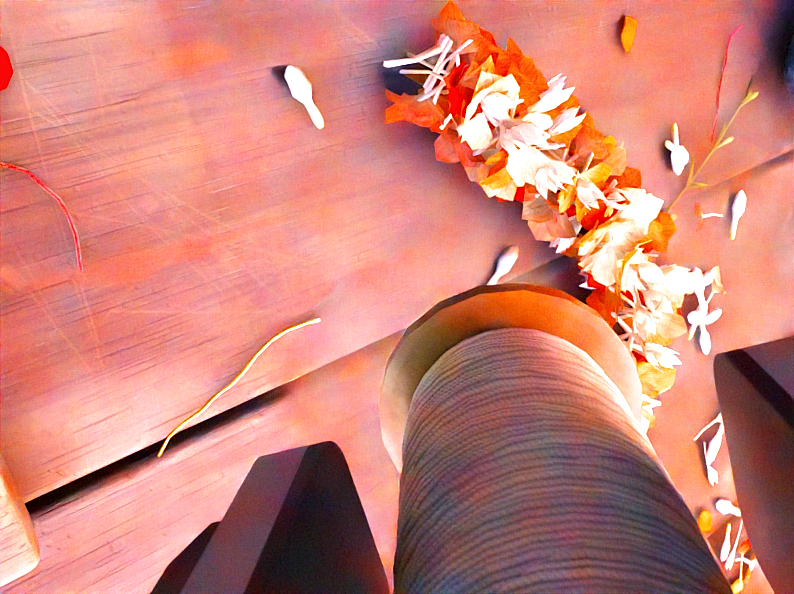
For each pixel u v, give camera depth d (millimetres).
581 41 220
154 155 152
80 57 140
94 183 146
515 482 53
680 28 246
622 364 86
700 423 300
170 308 159
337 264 183
